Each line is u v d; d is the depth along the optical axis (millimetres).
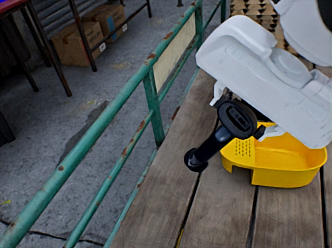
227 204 541
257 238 482
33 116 1901
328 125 305
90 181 1391
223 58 324
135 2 3669
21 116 1919
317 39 241
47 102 2018
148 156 1475
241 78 327
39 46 2322
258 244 474
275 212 515
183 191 576
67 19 3049
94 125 418
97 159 1505
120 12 2749
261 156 620
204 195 563
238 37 292
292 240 472
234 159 540
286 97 312
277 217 507
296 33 251
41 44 2335
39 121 1846
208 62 337
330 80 293
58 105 1969
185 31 805
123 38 2770
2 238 289
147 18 3134
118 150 1539
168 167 631
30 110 1964
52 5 2828
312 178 530
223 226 507
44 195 330
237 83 333
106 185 475
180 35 767
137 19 3149
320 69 862
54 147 1624
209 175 600
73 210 1271
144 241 503
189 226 515
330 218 493
